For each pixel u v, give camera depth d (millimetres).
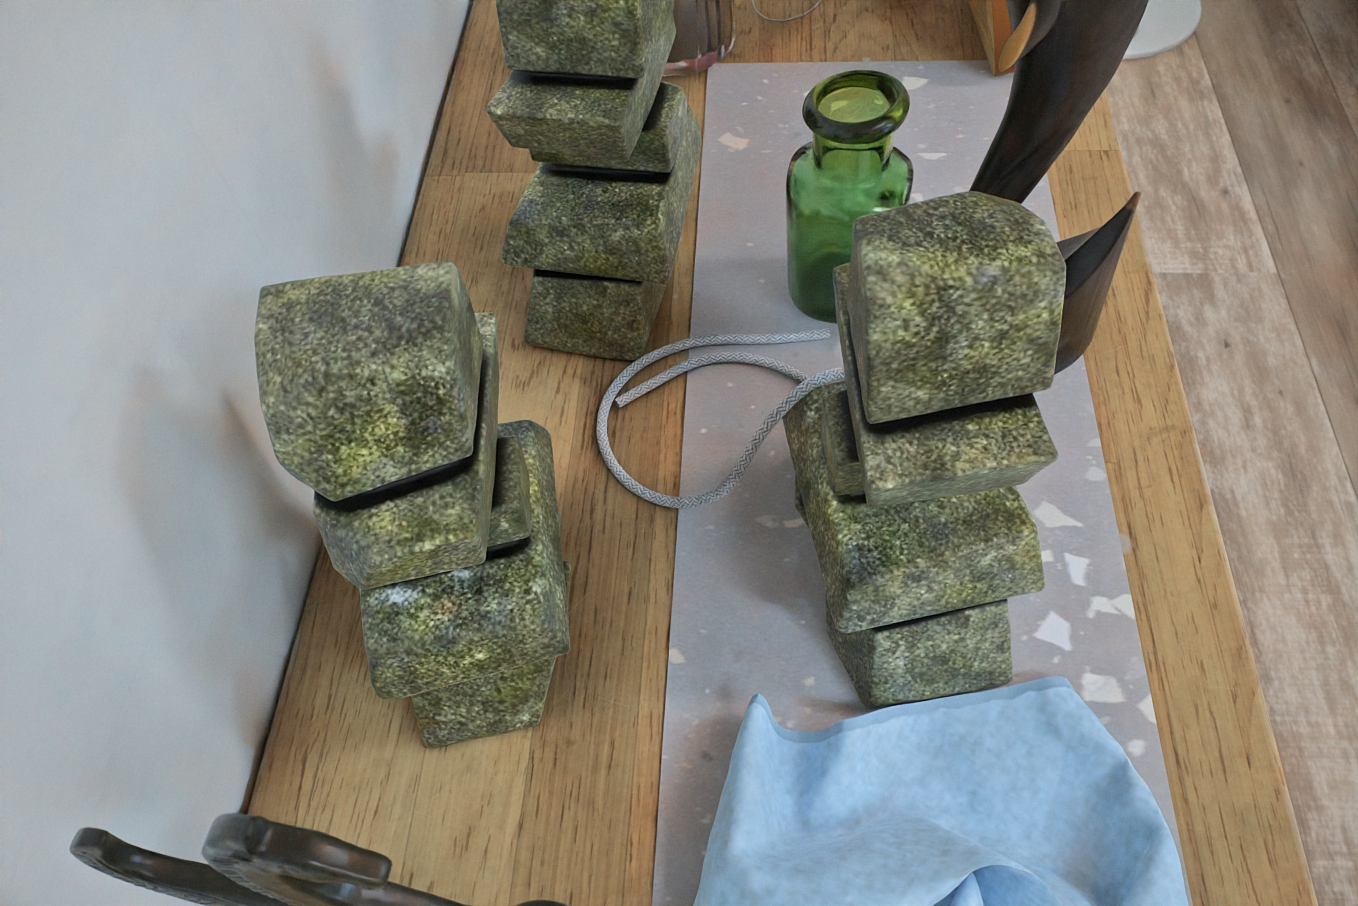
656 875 417
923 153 643
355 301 336
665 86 532
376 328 330
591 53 471
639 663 468
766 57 704
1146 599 474
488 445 387
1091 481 508
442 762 447
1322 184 1759
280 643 480
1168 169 1796
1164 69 1942
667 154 524
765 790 411
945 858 376
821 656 465
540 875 420
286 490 484
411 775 444
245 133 443
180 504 397
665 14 489
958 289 334
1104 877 405
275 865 235
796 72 692
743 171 641
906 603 421
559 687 463
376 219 590
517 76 492
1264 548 1390
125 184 362
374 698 464
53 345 326
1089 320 526
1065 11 405
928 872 371
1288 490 1437
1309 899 402
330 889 257
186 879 280
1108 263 497
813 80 686
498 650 415
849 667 455
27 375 315
